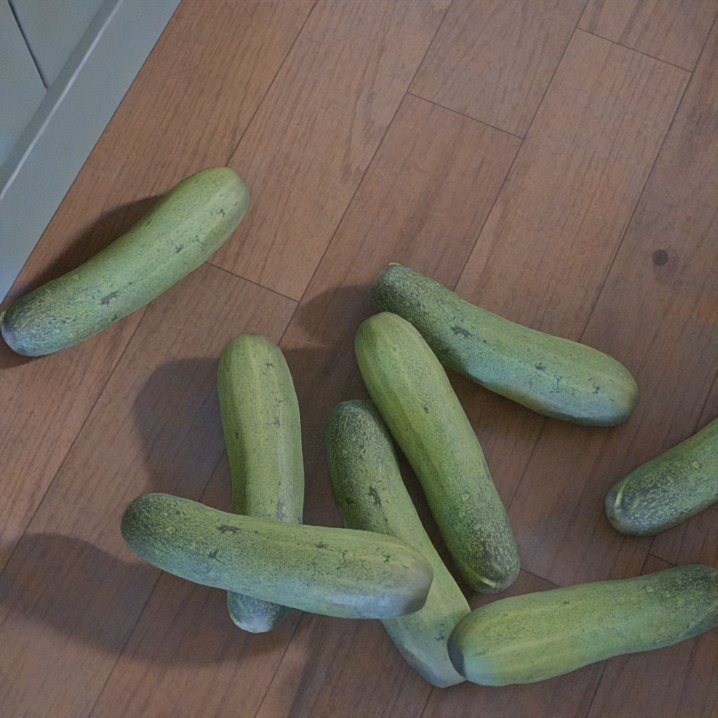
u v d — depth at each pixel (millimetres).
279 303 762
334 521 717
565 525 717
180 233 729
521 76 816
